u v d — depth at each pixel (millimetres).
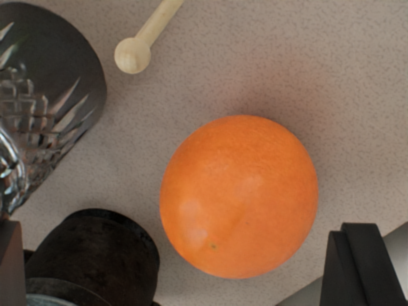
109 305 405
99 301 402
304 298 506
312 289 507
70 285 400
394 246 466
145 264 447
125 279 426
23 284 128
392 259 458
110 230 444
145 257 449
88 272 413
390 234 480
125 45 277
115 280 420
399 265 447
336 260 122
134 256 441
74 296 396
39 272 411
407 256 447
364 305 109
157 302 461
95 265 419
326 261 130
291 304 514
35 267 417
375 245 121
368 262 117
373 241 122
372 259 118
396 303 108
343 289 116
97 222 447
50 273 409
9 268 117
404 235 467
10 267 118
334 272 123
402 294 110
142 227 464
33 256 434
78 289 400
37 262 422
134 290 429
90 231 439
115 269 424
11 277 119
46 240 443
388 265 116
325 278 131
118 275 423
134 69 279
